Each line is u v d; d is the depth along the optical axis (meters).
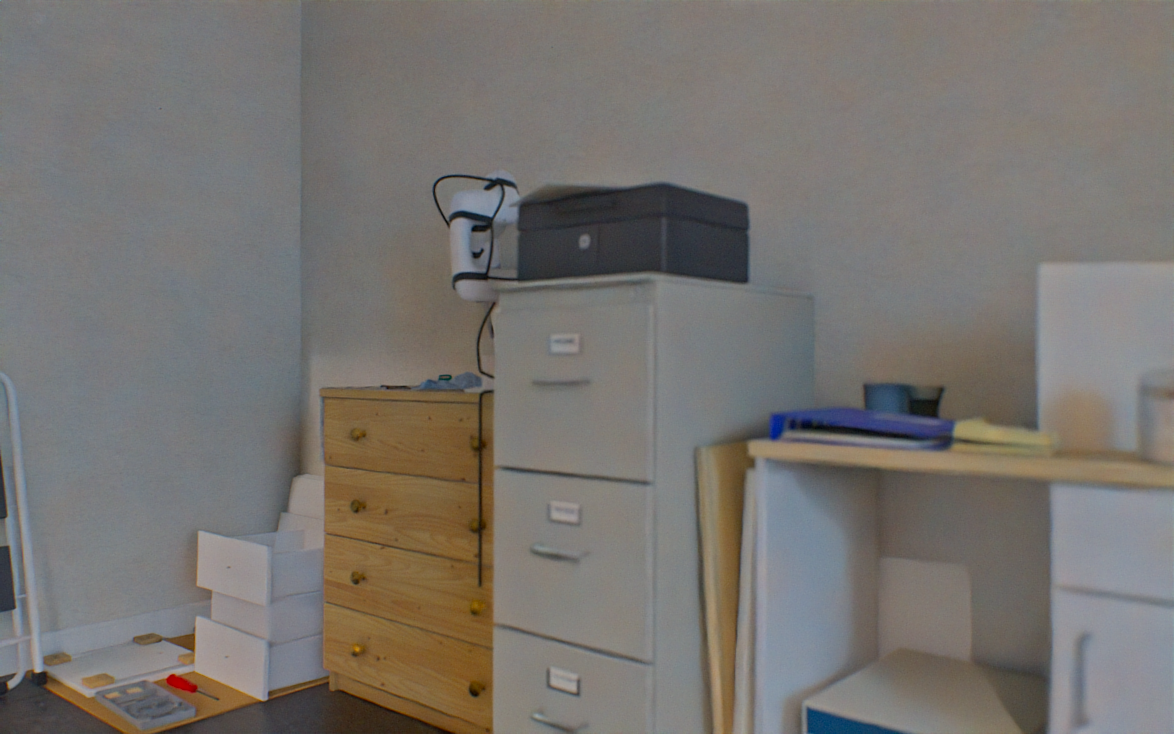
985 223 1.827
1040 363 1.435
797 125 2.088
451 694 2.181
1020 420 1.787
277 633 2.580
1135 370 1.415
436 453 2.214
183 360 3.034
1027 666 1.754
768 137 2.135
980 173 1.833
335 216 3.216
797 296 1.988
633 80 2.384
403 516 2.294
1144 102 1.651
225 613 2.606
